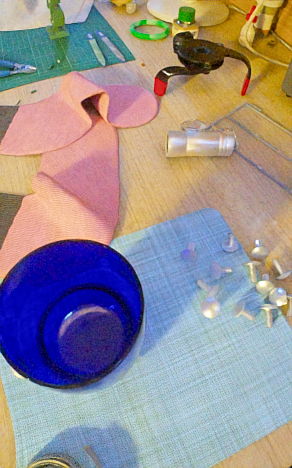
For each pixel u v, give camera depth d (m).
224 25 0.551
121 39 0.501
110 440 0.205
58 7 0.466
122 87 0.420
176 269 0.280
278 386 0.229
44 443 0.201
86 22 0.534
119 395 0.224
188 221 0.309
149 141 0.371
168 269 0.280
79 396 0.222
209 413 0.218
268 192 0.335
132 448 0.203
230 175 0.346
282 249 0.297
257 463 0.200
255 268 0.284
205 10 0.545
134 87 0.421
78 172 0.335
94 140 0.363
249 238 0.303
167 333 0.250
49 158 0.345
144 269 0.279
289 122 0.400
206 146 0.339
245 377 0.233
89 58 0.461
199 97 0.420
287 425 0.214
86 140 0.363
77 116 0.381
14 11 0.541
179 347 0.245
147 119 0.387
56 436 0.204
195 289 0.271
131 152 0.360
